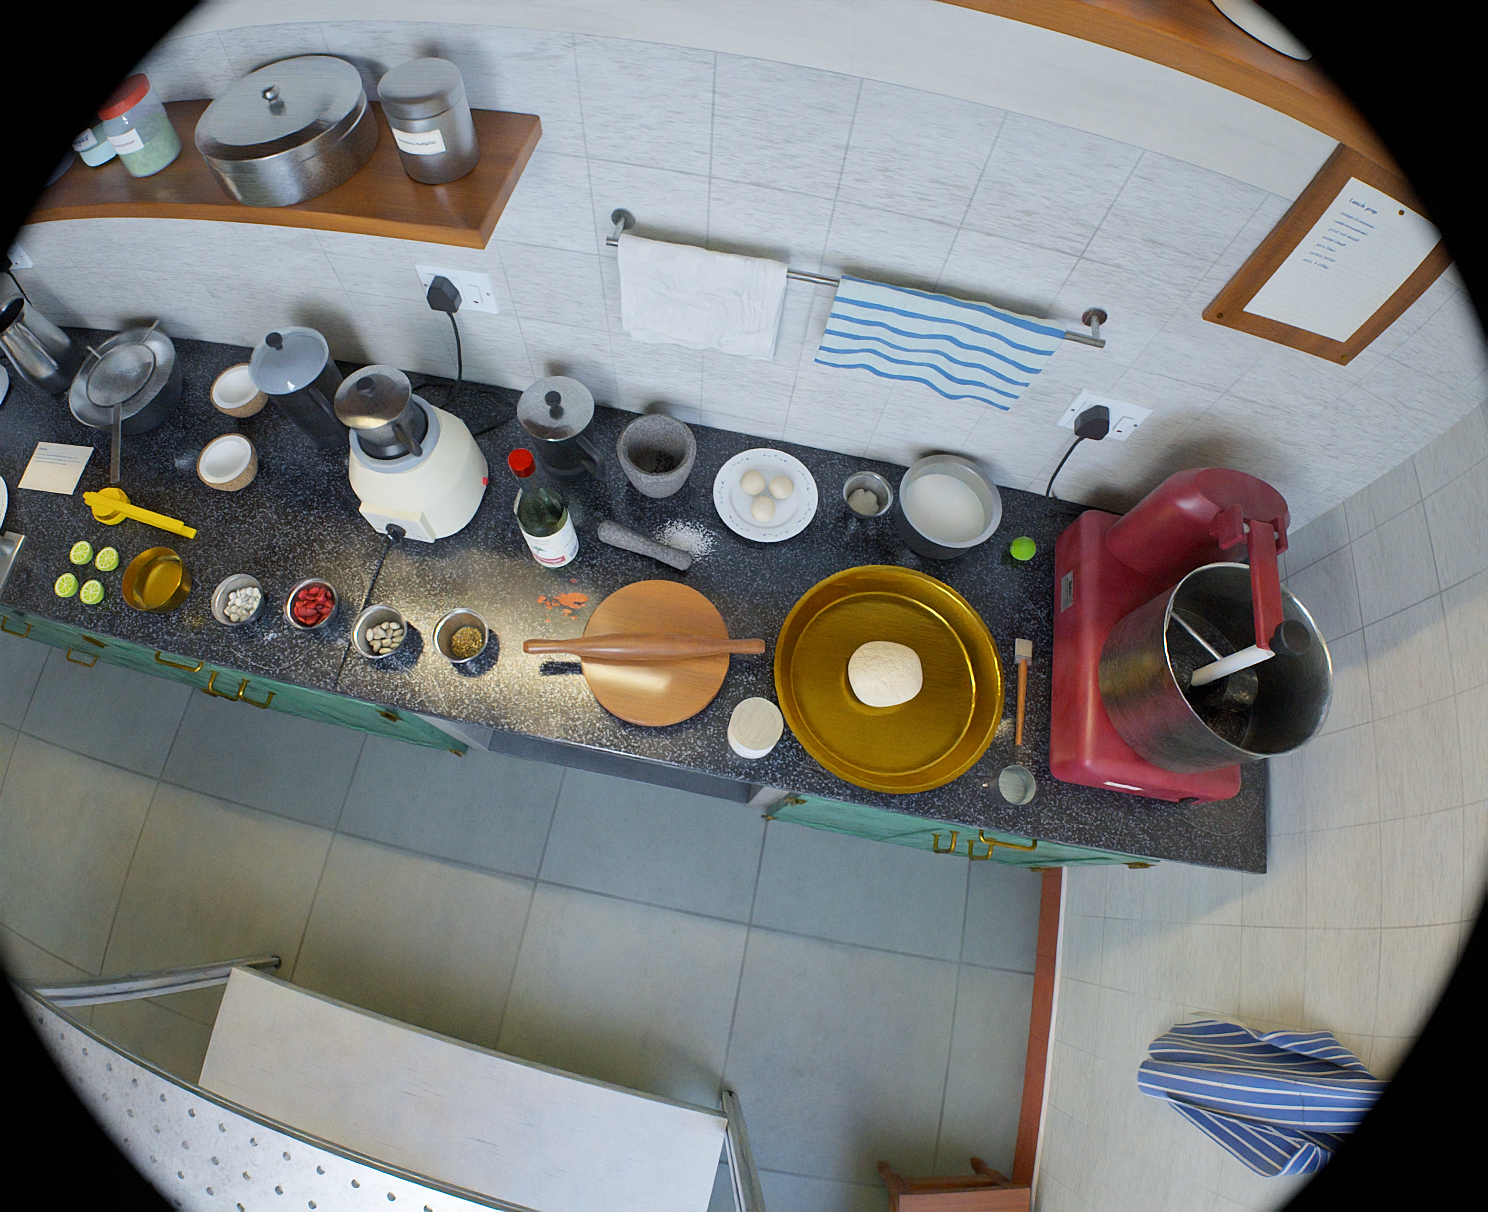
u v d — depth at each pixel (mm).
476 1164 1345
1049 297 849
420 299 1071
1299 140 579
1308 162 596
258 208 679
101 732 1807
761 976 1721
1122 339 882
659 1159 1373
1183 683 901
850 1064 1660
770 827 1847
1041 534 1213
